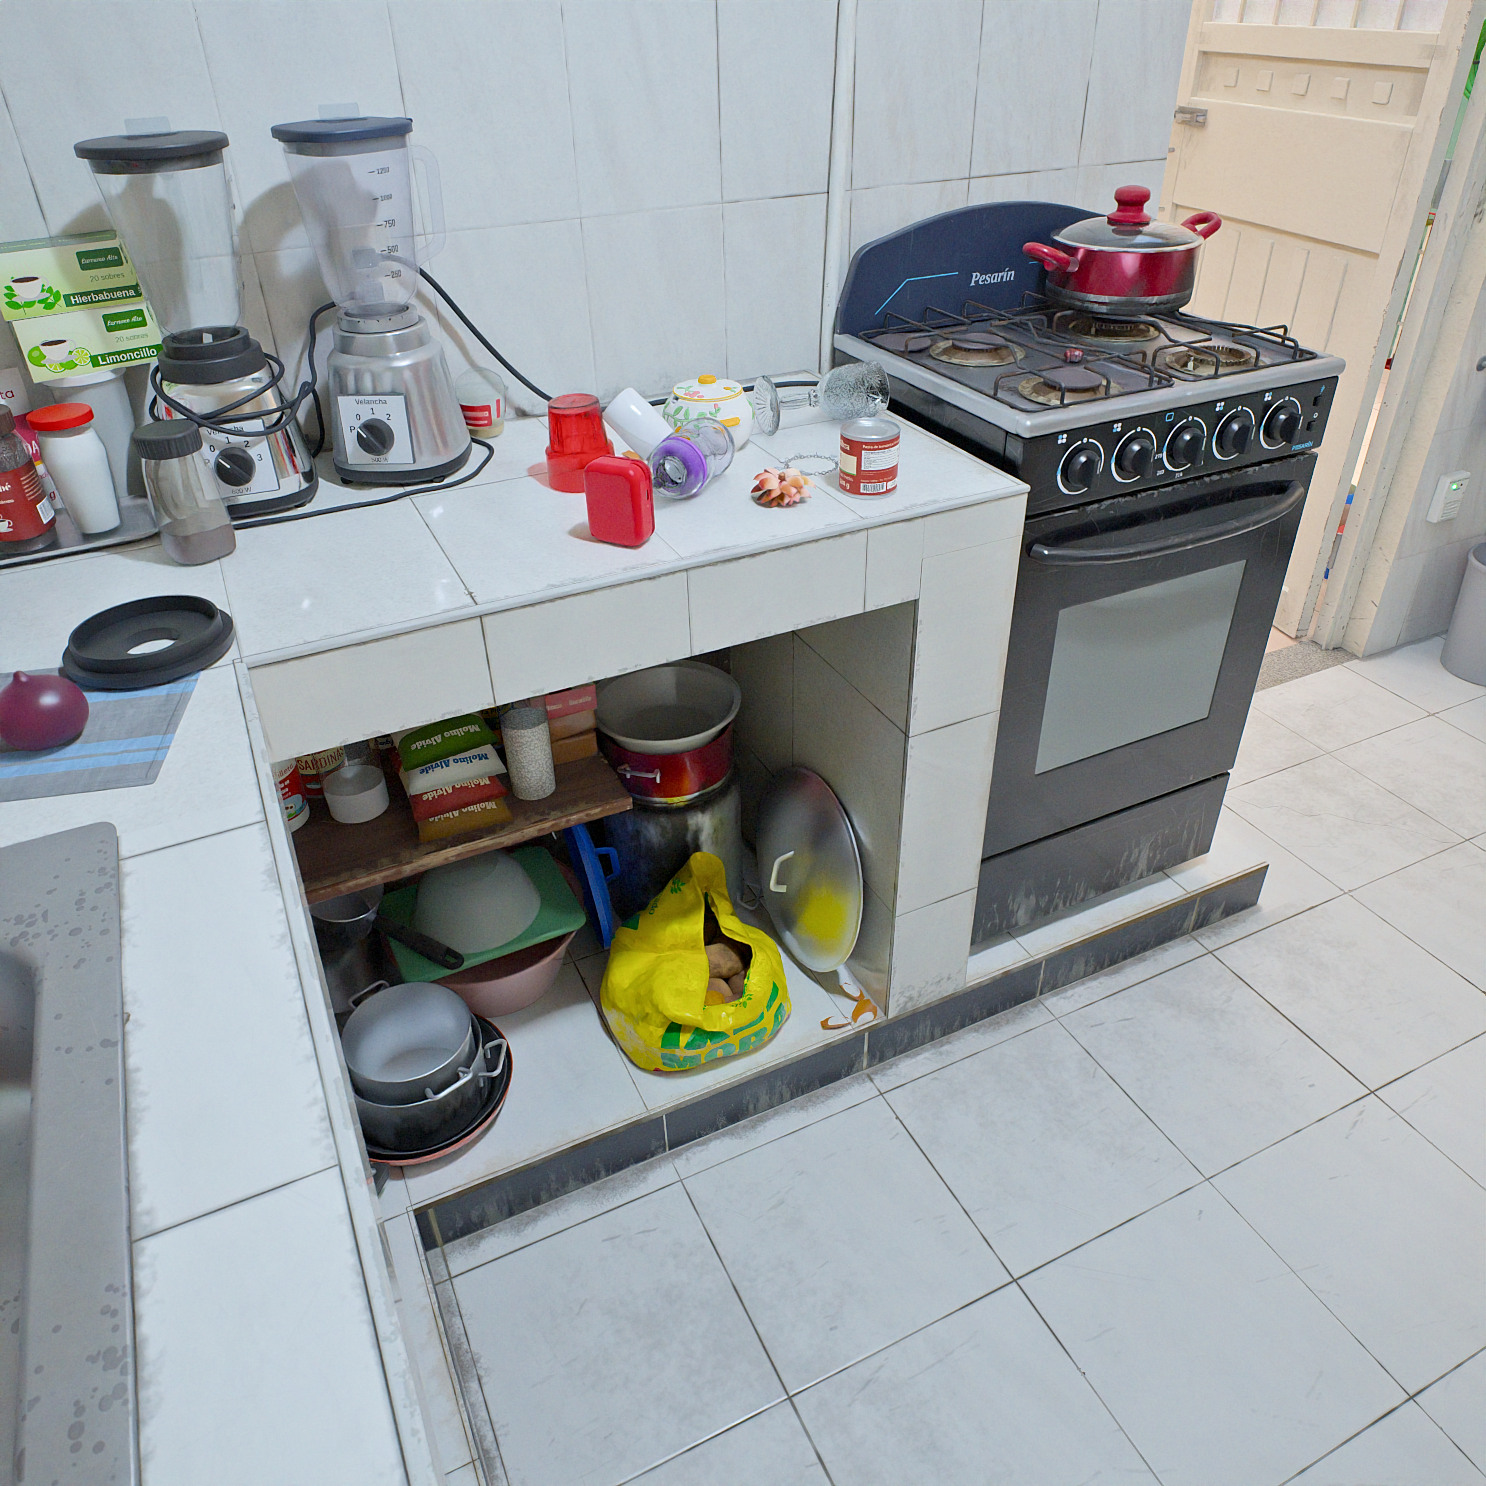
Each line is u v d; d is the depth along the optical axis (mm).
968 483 1306
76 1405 471
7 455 1139
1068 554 1395
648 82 1399
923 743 1435
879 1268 1481
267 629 1047
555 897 1744
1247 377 1421
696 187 1489
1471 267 2271
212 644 995
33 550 1199
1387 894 2050
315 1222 544
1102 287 1561
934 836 1537
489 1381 1371
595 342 1534
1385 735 2470
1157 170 1789
